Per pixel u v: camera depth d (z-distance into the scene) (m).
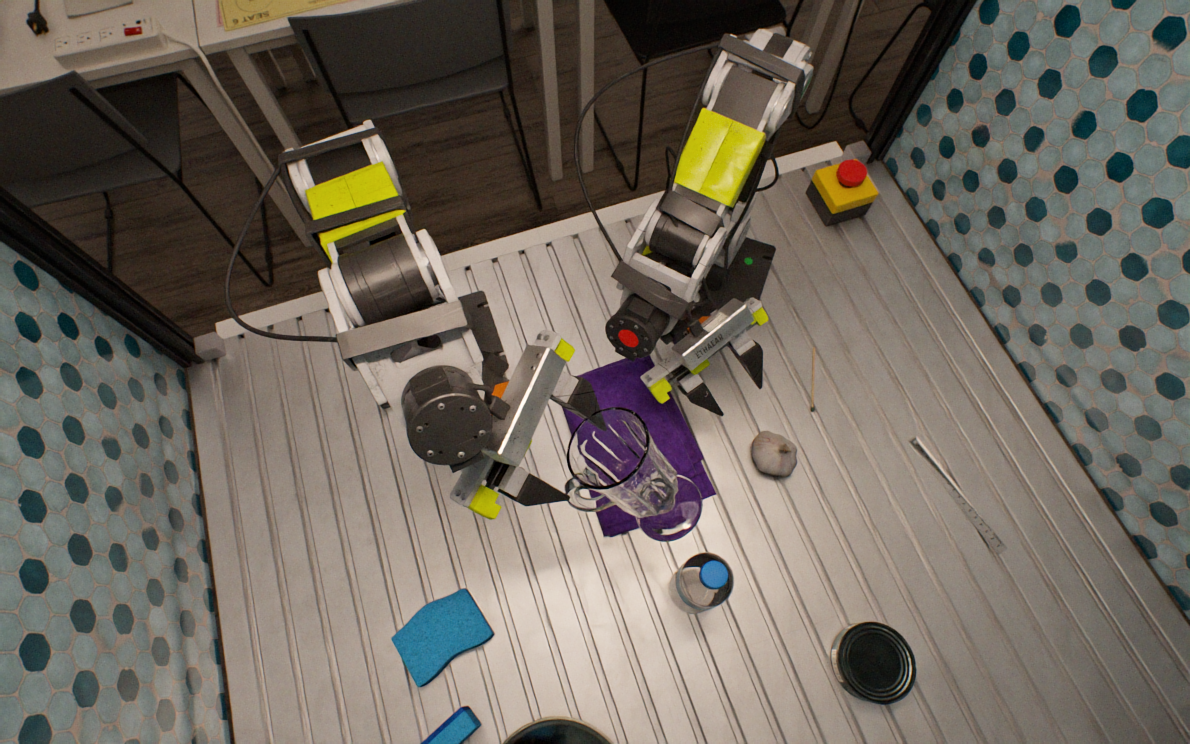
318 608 0.828
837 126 2.176
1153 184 0.687
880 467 0.886
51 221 2.075
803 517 0.862
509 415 0.504
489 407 0.493
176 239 2.044
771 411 0.918
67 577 0.604
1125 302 0.755
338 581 0.839
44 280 0.708
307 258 2.010
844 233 1.028
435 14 1.333
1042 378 0.904
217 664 0.796
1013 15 0.778
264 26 1.358
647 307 0.713
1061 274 0.824
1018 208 0.854
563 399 0.588
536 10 1.554
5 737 0.497
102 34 1.305
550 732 0.757
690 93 2.238
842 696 0.790
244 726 0.778
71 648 0.583
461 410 0.458
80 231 2.060
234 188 2.115
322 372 0.949
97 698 0.594
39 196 1.556
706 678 0.791
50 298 0.708
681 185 0.701
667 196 0.692
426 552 0.851
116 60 1.327
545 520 0.866
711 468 0.888
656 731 0.781
